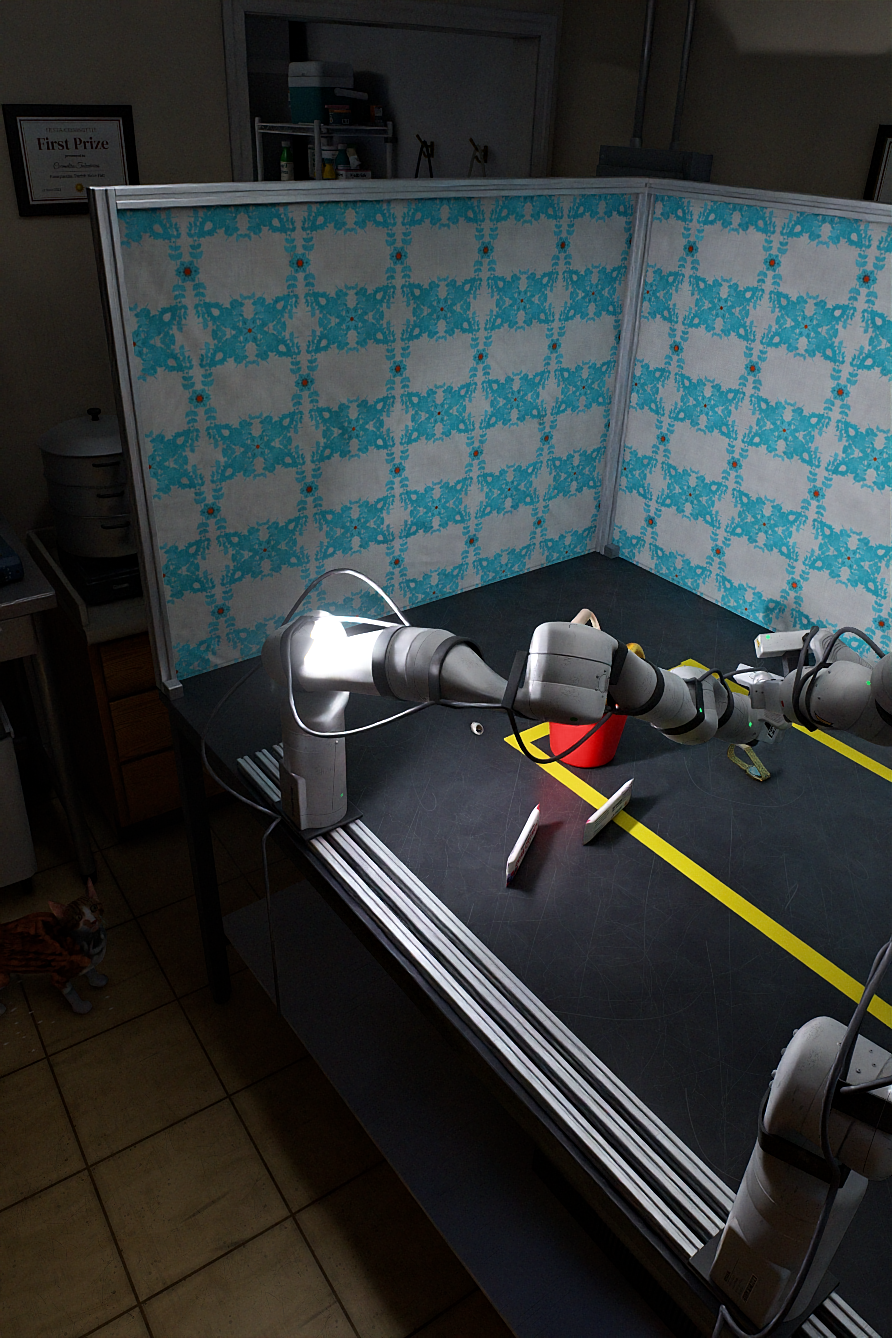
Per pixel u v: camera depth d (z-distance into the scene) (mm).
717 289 1912
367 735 1669
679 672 1263
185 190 1398
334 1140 1923
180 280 1482
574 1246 1530
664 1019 1163
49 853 2628
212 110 2368
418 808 1501
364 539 1931
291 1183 1841
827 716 962
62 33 2113
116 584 2310
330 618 1263
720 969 1234
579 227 1916
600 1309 1447
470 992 1188
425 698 1132
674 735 1250
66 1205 1784
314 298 1634
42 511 2581
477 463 2027
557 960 1240
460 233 1753
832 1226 756
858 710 942
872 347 1685
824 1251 779
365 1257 1723
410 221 1680
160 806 2579
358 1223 1777
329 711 1324
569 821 1484
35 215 2234
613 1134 1009
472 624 2035
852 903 1343
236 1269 1696
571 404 2121
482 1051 1116
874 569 1811
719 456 2031
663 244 1986
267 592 1843
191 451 1620
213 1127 1938
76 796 2376
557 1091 1050
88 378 2494
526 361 1986
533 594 2169
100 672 2319
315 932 2108
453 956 1220
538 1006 1152
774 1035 1145
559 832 1461
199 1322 1616
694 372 2019
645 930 1290
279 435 1709
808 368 1800
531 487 2158
